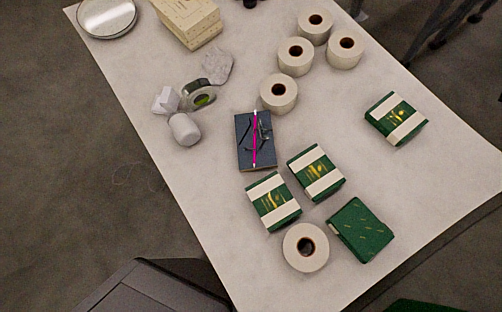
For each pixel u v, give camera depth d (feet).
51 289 4.728
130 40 3.122
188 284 2.696
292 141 2.603
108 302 2.304
